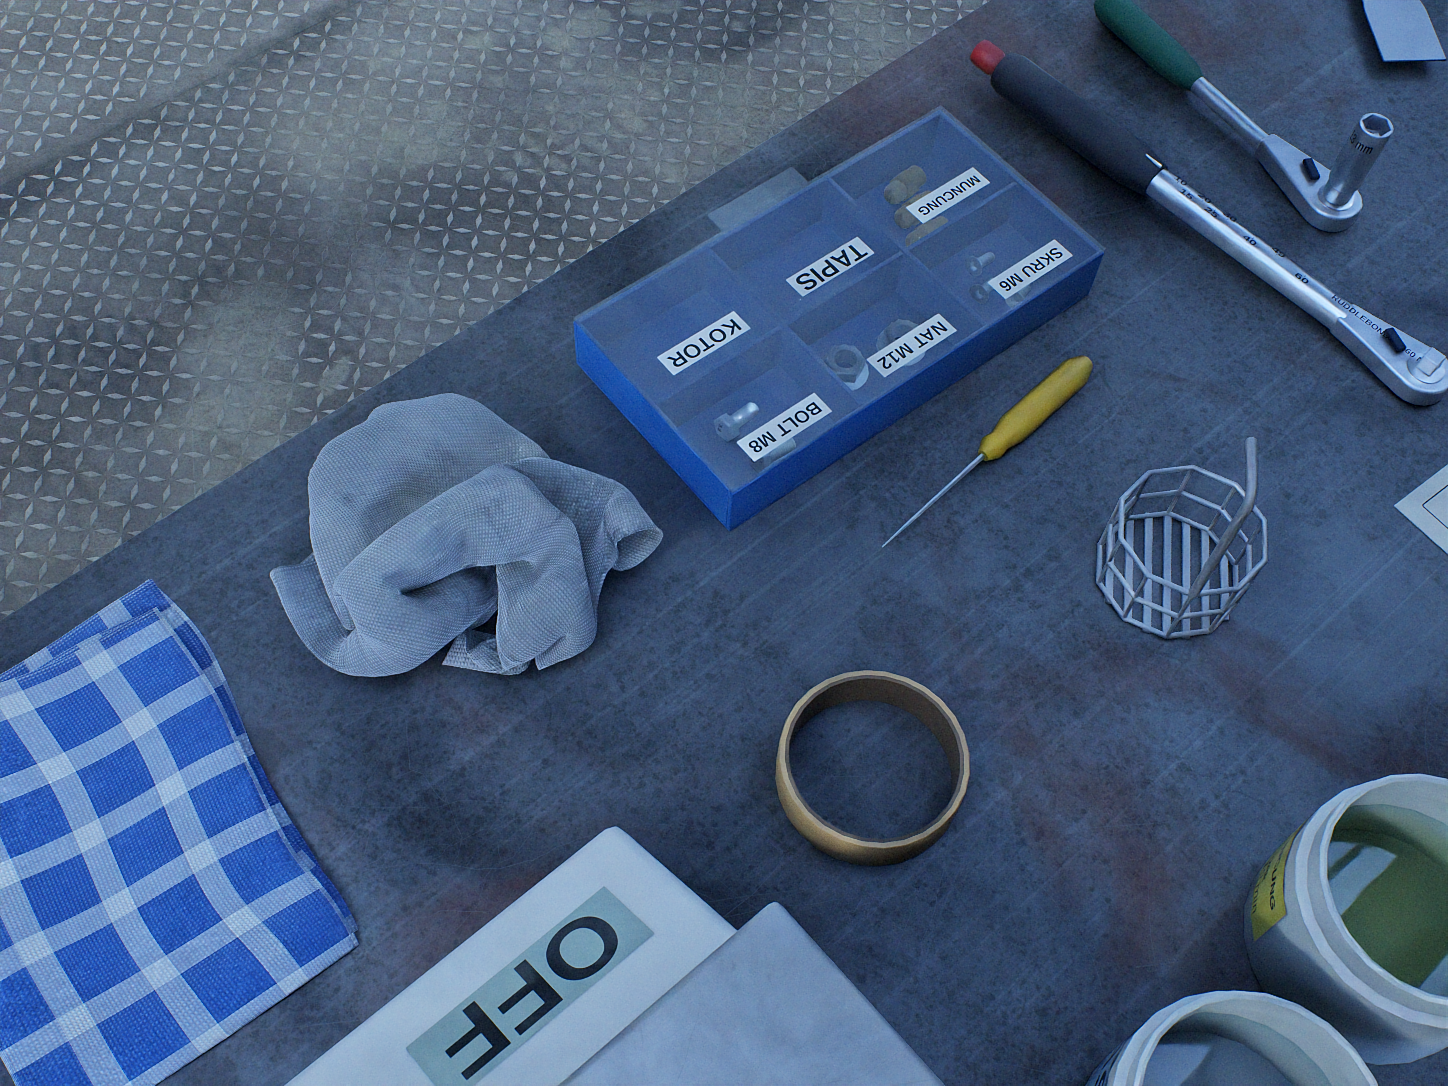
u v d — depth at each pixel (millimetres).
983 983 685
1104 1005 682
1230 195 925
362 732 733
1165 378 855
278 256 1978
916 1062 559
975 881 708
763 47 2200
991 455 813
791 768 732
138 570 771
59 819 700
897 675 732
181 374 1879
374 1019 631
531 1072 592
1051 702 754
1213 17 1001
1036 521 805
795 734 737
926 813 723
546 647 730
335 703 740
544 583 721
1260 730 751
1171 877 712
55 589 764
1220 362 862
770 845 713
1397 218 920
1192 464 827
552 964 628
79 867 690
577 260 881
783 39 2210
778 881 704
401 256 1986
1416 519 814
